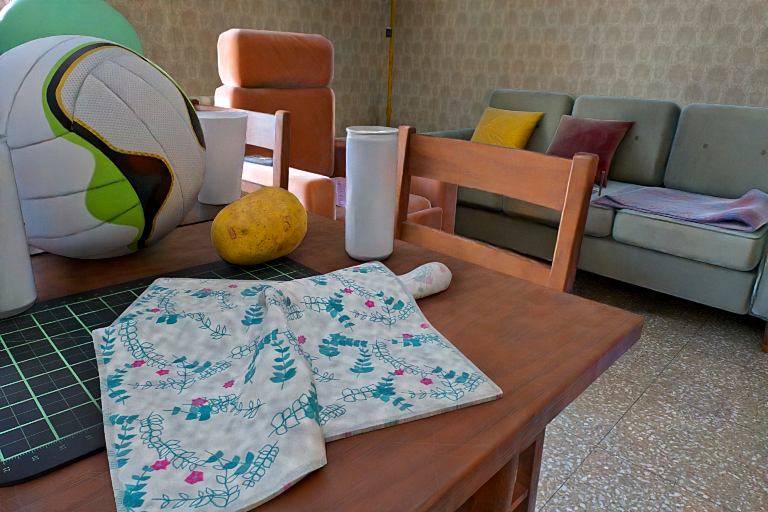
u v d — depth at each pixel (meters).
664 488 1.358
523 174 0.852
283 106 2.205
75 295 0.469
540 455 0.906
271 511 0.259
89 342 0.395
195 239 0.631
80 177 0.451
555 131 2.908
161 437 0.299
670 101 2.577
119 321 0.420
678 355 1.995
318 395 0.343
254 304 0.458
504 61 3.336
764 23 2.447
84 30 0.757
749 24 2.484
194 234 0.648
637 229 2.170
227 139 0.730
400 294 0.464
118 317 0.426
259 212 0.522
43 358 0.373
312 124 2.336
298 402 0.302
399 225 1.042
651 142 2.601
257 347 0.349
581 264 2.404
